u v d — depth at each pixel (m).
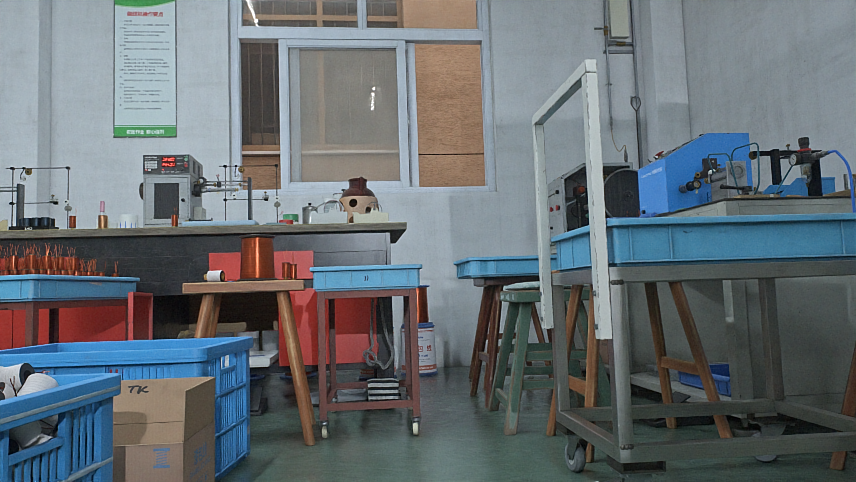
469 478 1.599
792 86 3.197
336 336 2.715
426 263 4.058
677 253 1.279
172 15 4.016
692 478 1.540
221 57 4.033
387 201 4.066
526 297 2.130
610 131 4.263
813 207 1.996
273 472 1.716
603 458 1.745
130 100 3.945
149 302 2.633
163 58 3.988
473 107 5.930
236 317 3.343
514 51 4.241
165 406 1.357
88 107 3.922
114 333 2.622
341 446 1.986
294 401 2.880
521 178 4.171
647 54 4.252
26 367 0.909
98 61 3.951
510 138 4.187
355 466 1.747
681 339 2.828
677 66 4.181
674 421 2.071
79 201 3.869
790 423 1.629
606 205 3.497
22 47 3.756
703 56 3.986
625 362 1.248
